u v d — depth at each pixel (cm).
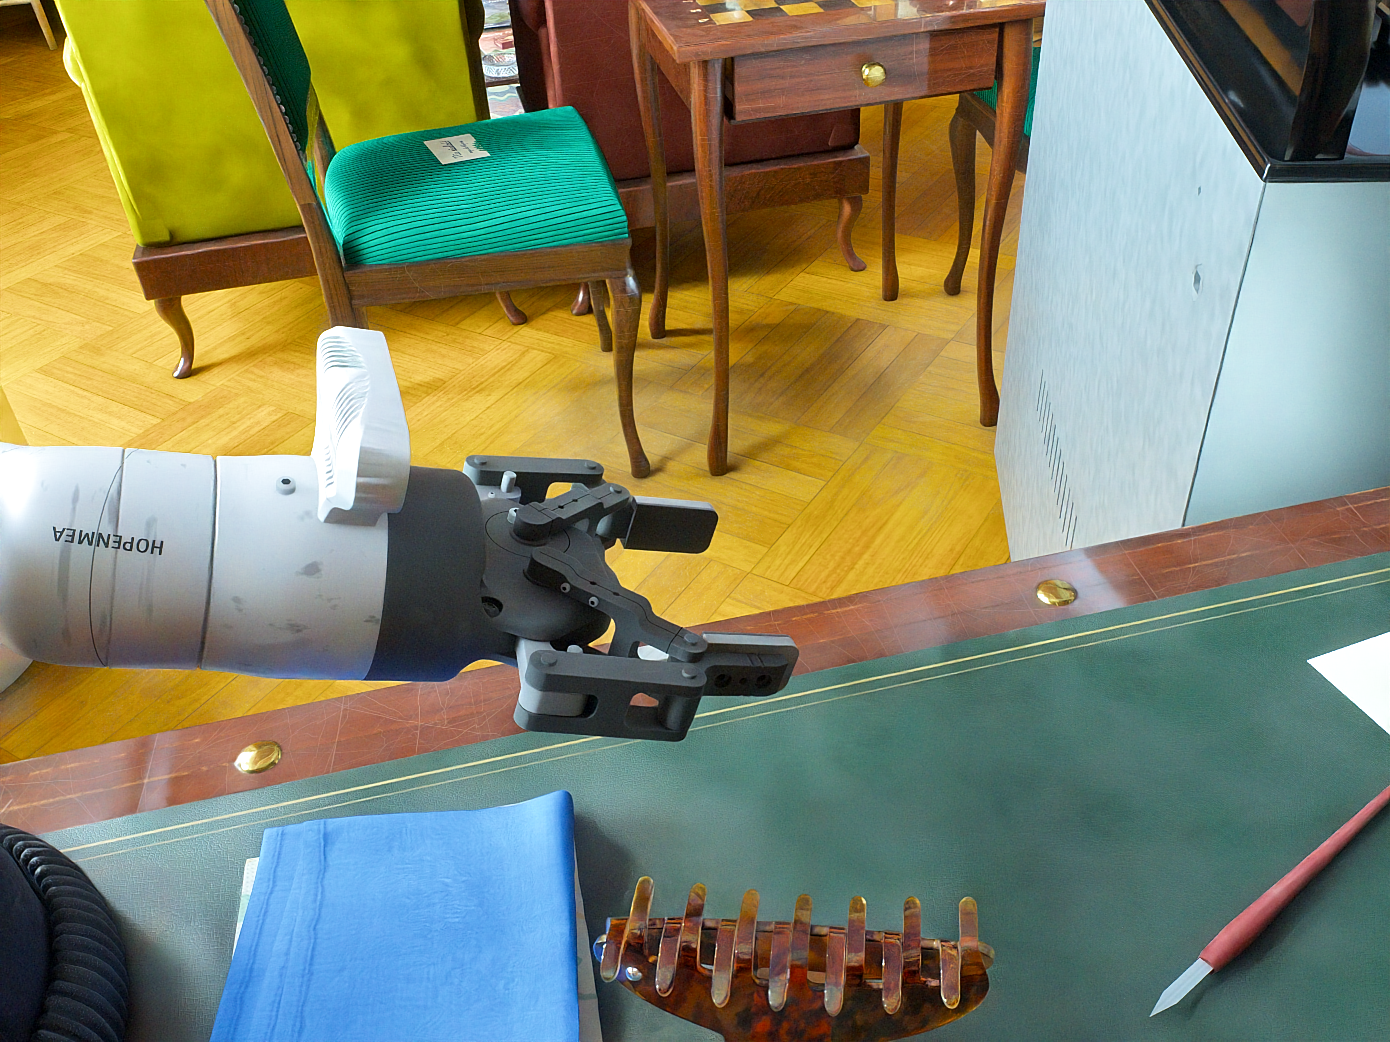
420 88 217.6
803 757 55.3
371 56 212.0
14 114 367.4
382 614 39.0
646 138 214.3
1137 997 45.3
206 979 47.9
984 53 171.7
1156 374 94.7
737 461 205.7
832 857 50.9
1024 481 160.0
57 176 325.3
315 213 167.0
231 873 51.9
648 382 227.2
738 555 186.1
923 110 331.4
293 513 38.2
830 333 238.2
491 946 47.3
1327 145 70.4
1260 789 52.5
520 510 44.8
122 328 254.9
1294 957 46.2
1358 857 49.6
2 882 44.8
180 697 168.1
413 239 173.1
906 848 51.1
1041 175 151.7
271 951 48.0
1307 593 62.2
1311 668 58.0
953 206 281.7
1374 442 81.4
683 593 179.9
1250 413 81.0
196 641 37.7
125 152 212.7
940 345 232.5
